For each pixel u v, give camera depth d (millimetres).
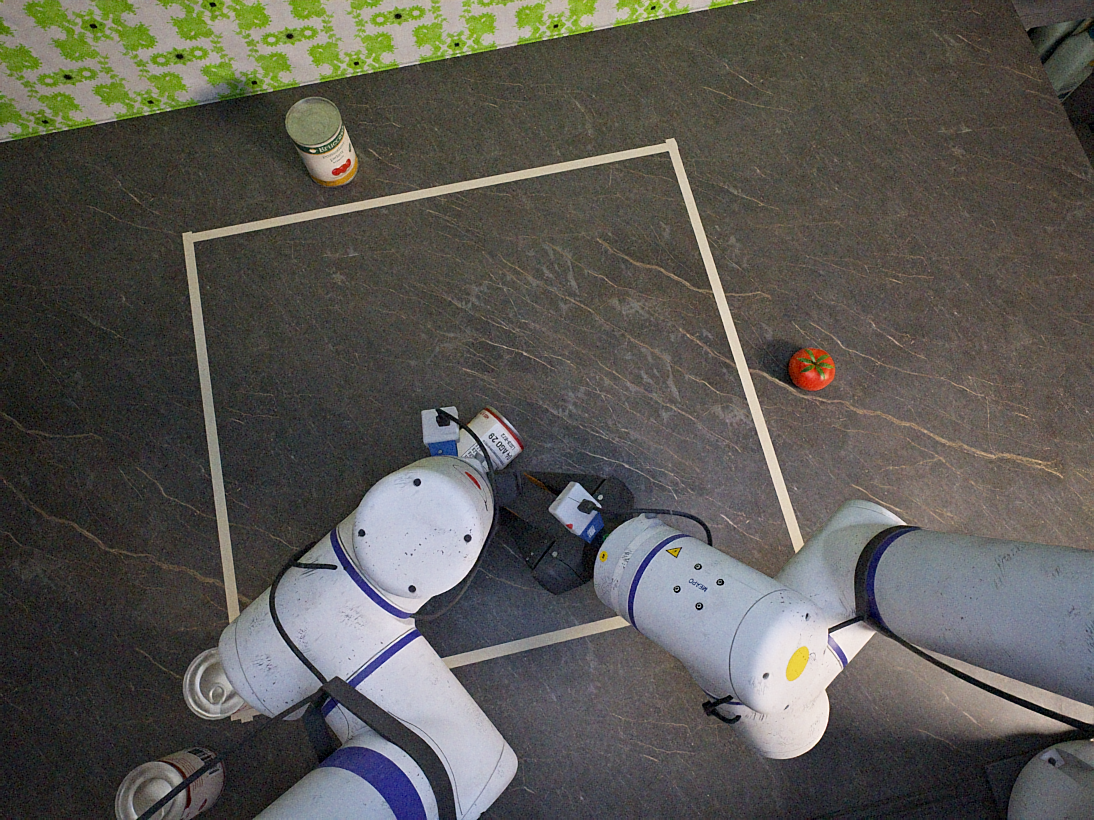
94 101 1122
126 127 1164
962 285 1089
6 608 969
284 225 1117
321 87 1183
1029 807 848
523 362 1058
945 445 1024
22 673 947
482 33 1164
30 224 1119
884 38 1206
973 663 573
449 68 1192
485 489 693
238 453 1024
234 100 1177
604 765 917
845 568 700
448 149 1152
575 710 934
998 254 1102
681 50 1200
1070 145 1152
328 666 607
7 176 1141
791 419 1035
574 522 725
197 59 1090
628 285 1090
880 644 954
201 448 1026
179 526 997
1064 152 1148
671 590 654
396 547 583
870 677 944
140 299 1086
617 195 1130
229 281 1093
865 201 1126
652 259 1101
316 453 1023
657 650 953
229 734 927
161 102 1153
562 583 780
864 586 666
